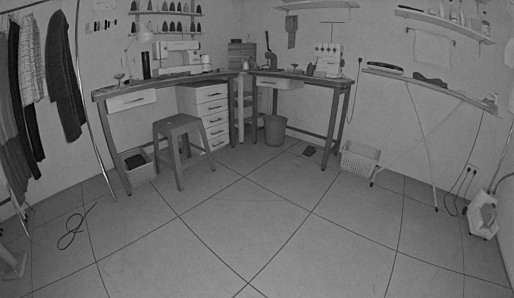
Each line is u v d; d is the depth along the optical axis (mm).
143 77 1243
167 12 1334
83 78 1046
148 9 1205
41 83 653
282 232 969
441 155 1119
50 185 952
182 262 766
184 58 1392
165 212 1064
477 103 572
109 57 1168
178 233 928
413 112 1227
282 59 1933
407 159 1369
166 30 1410
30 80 421
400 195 1176
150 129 1695
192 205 1144
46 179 913
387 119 1411
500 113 553
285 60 1913
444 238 711
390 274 638
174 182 1354
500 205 515
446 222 821
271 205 1170
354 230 943
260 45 2052
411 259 676
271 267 771
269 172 1517
